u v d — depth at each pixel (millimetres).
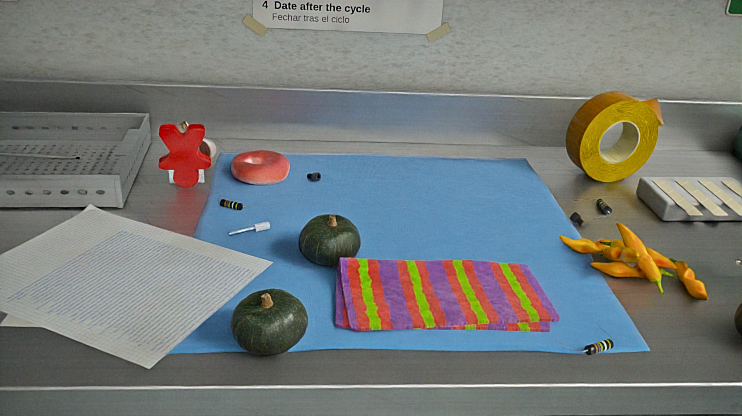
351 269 785
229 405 640
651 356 704
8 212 895
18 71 1112
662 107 1188
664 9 1139
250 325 646
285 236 878
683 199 970
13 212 895
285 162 1024
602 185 1074
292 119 1152
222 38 1111
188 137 938
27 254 807
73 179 892
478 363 679
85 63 1114
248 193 981
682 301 797
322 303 753
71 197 904
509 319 730
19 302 723
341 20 1109
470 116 1171
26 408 625
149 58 1117
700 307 788
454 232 912
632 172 1090
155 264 802
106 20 1085
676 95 1210
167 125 934
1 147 1066
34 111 1115
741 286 833
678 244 918
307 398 643
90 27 1089
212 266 806
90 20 1084
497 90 1183
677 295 808
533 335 721
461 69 1161
